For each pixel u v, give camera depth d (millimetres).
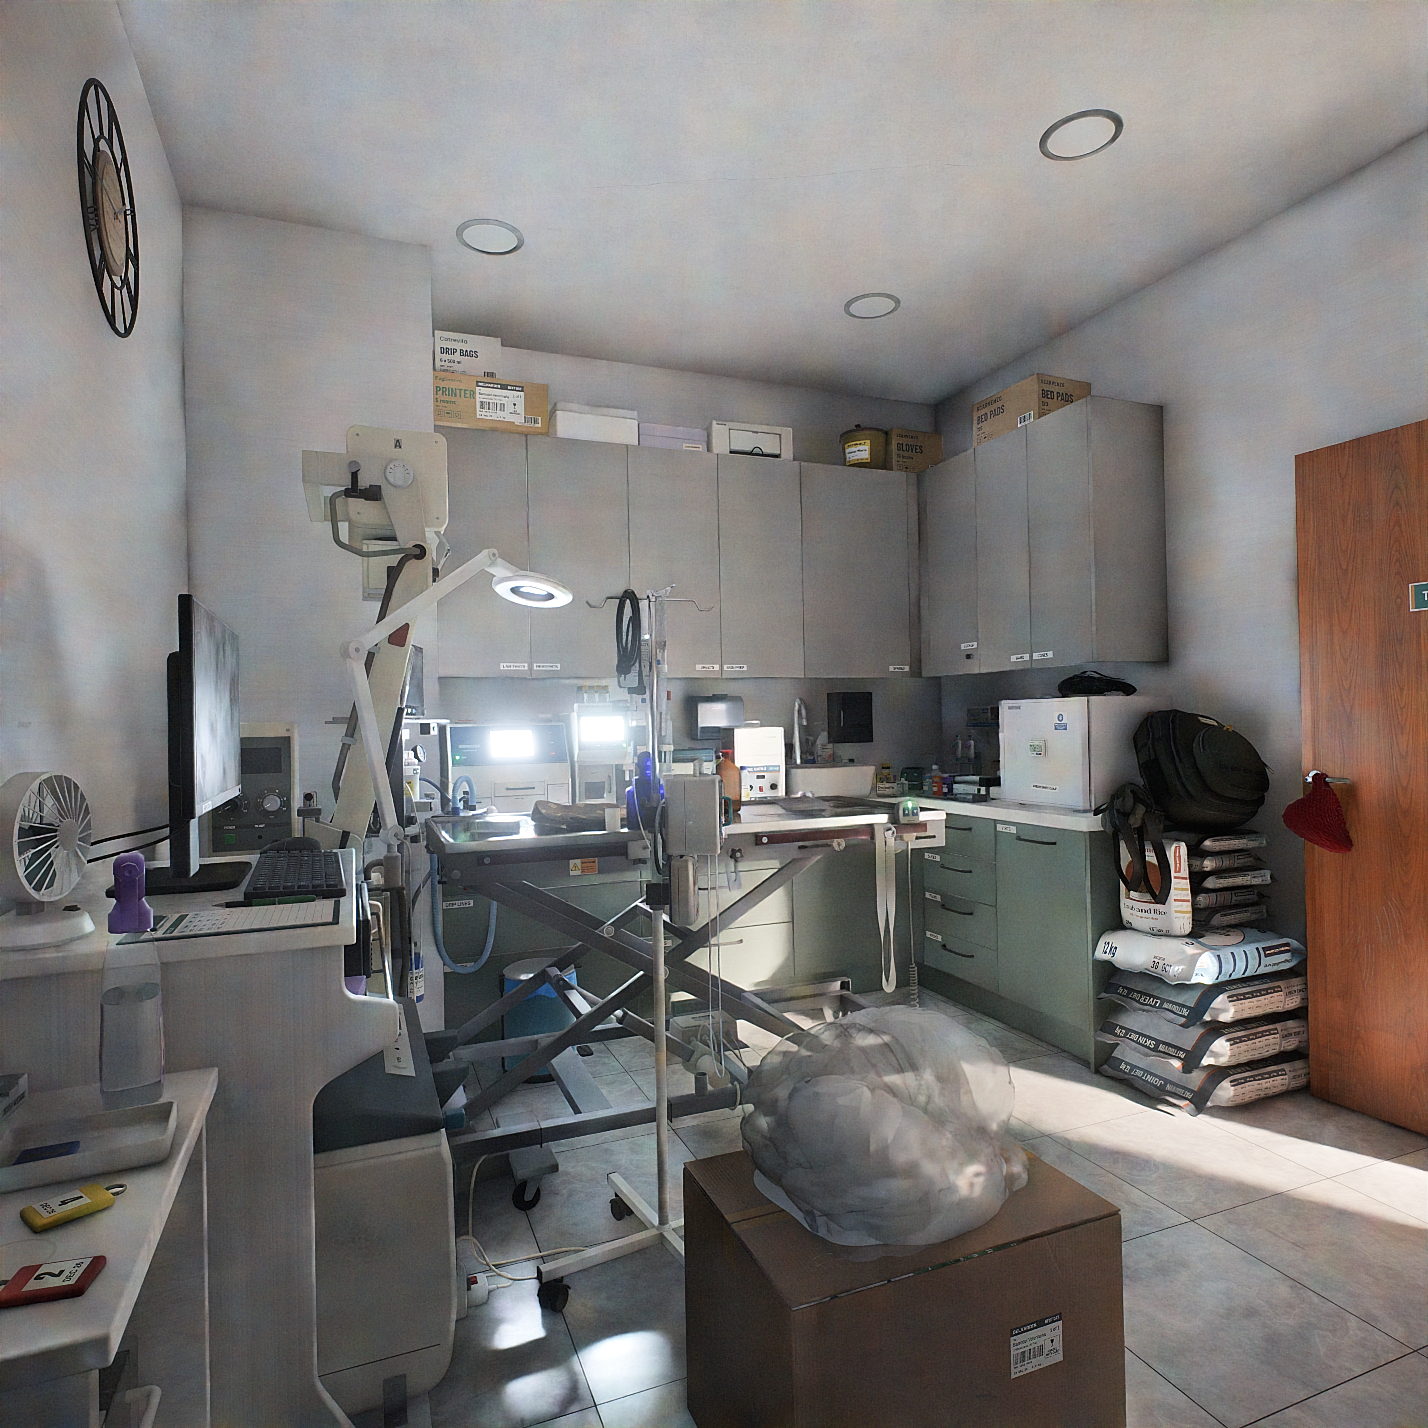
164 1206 705
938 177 2847
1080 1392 1420
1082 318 3879
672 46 2274
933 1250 1353
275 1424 1110
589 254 3270
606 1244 2002
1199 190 2947
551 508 3759
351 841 2251
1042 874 3337
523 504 3715
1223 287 3292
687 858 2041
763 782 3905
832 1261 1331
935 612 4324
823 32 2238
